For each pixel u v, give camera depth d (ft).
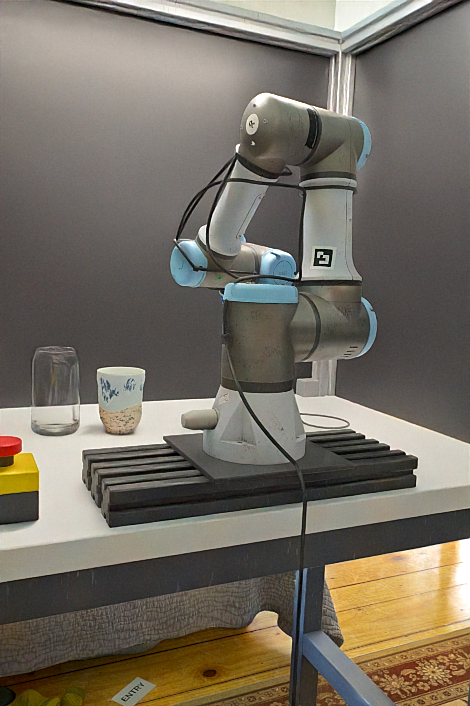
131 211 3.876
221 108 4.031
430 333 3.614
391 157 3.916
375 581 6.986
